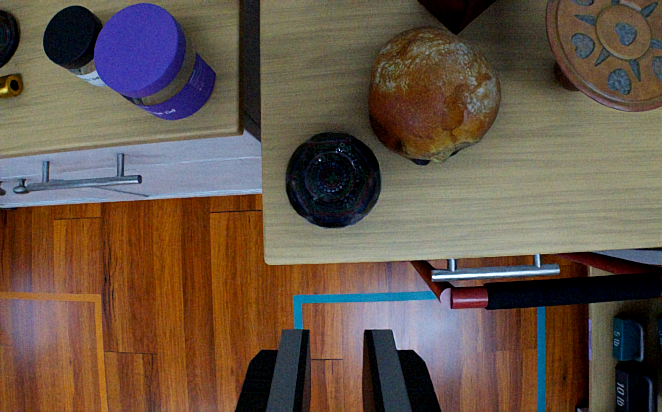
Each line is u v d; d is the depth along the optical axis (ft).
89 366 4.049
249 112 1.493
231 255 3.950
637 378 2.974
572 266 3.585
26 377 4.131
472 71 0.859
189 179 2.739
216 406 3.870
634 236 0.976
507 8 1.052
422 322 3.711
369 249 1.053
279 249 1.078
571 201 1.002
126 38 1.026
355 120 1.078
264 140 1.103
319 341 3.803
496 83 0.893
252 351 3.867
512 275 1.275
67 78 1.373
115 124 1.336
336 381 3.761
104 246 4.111
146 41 1.018
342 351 3.774
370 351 0.295
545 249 1.003
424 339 3.698
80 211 4.170
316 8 1.112
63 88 1.372
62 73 1.377
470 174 1.036
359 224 1.060
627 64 0.751
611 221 0.986
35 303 4.170
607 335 3.203
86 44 1.113
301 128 1.093
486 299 1.623
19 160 1.710
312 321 3.823
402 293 3.747
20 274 4.215
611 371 3.177
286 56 1.112
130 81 1.015
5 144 1.387
